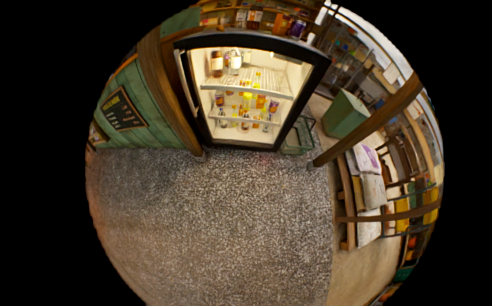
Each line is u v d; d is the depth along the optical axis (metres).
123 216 0.505
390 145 1.052
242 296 0.559
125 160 0.686
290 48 0.242
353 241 0.788
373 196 0.762
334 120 1.174
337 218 0.928
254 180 0.943
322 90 1.842
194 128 0.770
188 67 0.274
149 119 0.472
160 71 0.203
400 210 0.773
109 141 0.485
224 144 0.829
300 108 0.504
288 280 0.678
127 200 0.581
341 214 0.996
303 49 0.239
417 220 0.939
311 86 0.381
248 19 0.216
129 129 0.481
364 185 0.842
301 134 1.262
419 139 1.103
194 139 0.653
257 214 0.852
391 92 1.370
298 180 1.030
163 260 0.520
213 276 0.590
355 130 0.552
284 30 0.270
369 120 0.442
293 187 0.997
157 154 0.821
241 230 0.781
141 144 0.707
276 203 0.916
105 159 0.548
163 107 0.339
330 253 0.828
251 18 0.209
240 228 0.784
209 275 0.589
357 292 0.621
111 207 0.453
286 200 0.942
